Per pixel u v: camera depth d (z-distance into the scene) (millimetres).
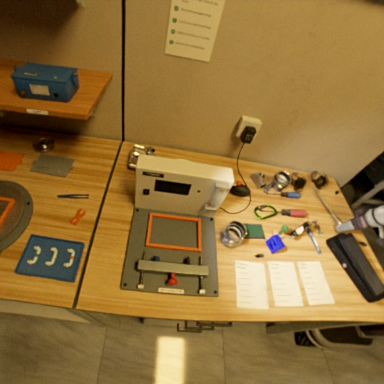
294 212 814
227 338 1283
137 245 638
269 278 657
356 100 735
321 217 864
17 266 532
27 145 825
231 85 733
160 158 606
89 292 544
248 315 576
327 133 863
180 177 597
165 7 553
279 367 1216
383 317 631
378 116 781
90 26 592
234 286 624
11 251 564
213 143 948
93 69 699
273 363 1225
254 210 804
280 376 1187
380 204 2178
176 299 575
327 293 651
